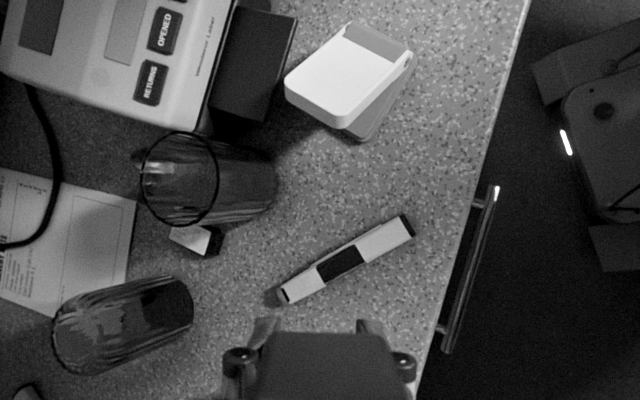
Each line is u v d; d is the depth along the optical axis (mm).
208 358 400
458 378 1172
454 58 320
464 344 1166
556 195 1086
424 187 328
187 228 391
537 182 1101
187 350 408
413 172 331
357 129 338
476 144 314
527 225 1110
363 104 283
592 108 867
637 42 895
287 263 370
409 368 169
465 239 1165
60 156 470
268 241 377
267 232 377
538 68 991
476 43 314
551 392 1090
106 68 294
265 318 216
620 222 855
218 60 330
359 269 347
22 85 491
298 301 366
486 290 1146
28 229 484
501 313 1132
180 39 295
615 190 854
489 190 402
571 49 937
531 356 1107
